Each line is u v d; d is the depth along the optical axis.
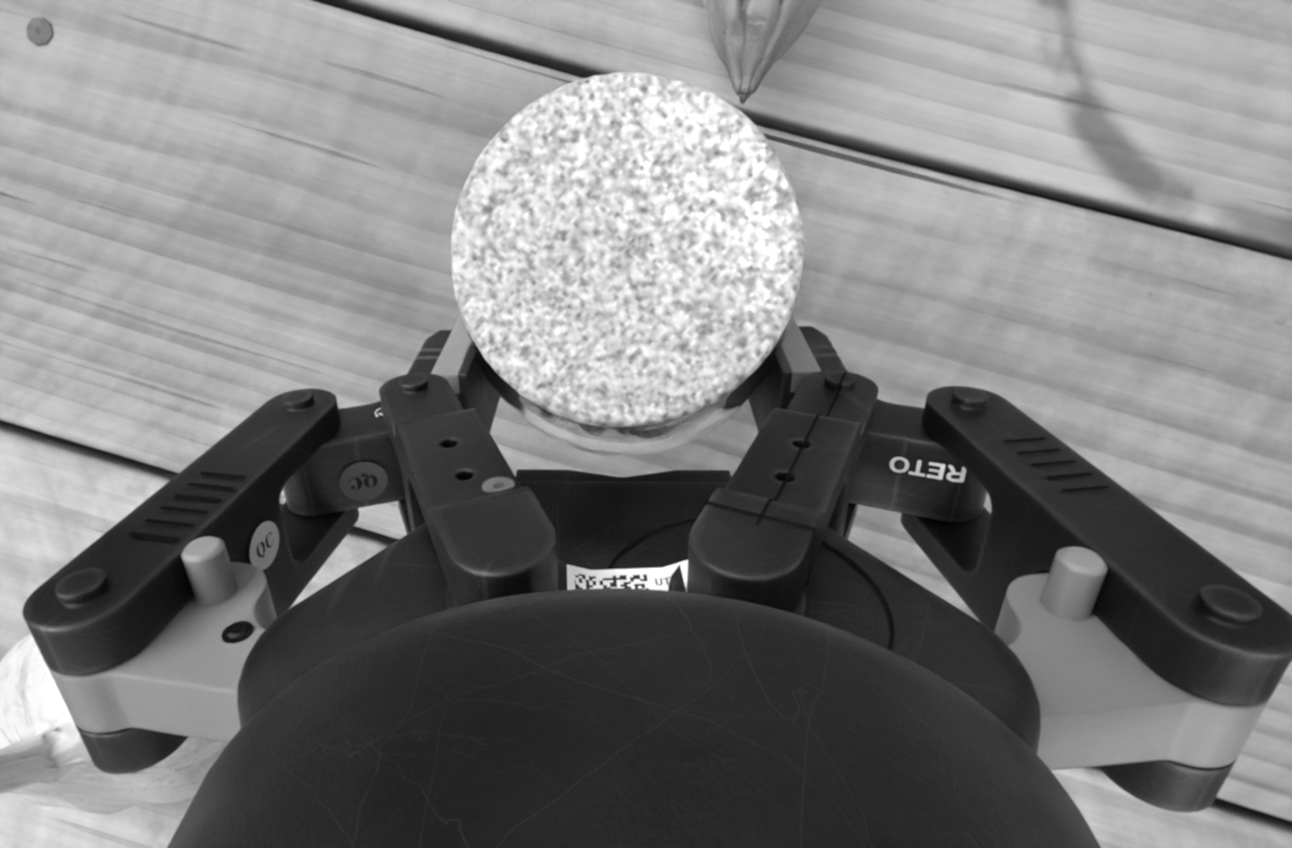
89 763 0.196
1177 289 0.212
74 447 0.244
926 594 0.089
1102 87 0.211
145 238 0.233
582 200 0.101
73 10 0.231
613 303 0.102
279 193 0.229
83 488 0.239
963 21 0.212
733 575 0.080
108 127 0.232
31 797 0.202
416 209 0.227
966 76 0.213
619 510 0.105
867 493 0.133
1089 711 0.083
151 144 0.231
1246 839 0.219
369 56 0.225
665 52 0.219
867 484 0.132
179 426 0.236
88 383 0.237
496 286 0.103
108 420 0.237
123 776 0.200
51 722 0.197
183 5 0.228
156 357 0.235
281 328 0.232
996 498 0.110
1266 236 0.210
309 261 0.230
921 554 0.221
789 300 0.100
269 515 0.117
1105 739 0.085
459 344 0.156
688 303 0.101
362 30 0.225
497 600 0.054
